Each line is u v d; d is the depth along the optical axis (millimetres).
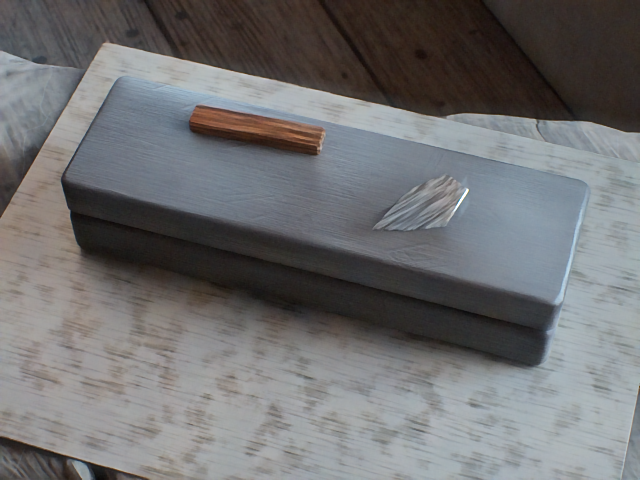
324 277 431
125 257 456
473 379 431
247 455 415
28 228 469
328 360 436
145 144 442
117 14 1690
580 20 1489
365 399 427
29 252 463
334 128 446
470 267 411
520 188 430
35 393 428
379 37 1665
